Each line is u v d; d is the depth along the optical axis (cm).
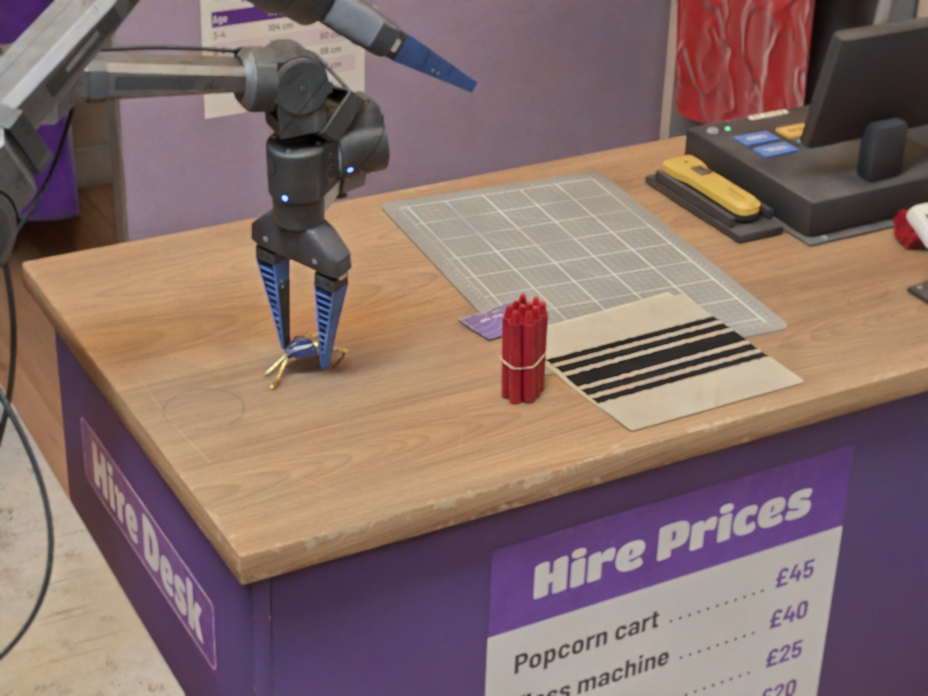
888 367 189.2
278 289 180.3
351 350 189.1
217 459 170.0
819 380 186.4
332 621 168.2
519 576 177.4
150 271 203.7
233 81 162.0
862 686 213.1
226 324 193.3
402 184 336.4
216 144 314.1
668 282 204.6
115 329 191.6
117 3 117.3
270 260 178.4
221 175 317.2
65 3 117.2
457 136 337.7
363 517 162.3
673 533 185.5
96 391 195.3
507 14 331.2
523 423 177.3
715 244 214.2
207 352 187.9
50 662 137.6
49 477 159.8
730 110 322.3
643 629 189.8
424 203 221.5
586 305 199.1
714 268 208.0
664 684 195.4
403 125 330.9
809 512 194.5
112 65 157.2
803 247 214.1
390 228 215.4
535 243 212.5
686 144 233.0
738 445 184.5
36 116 114.6
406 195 223.9
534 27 335.3
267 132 317.9
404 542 168.3
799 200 214.8
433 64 139.6
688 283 204.5
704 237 215.8
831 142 215.2
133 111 303.8
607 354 189.0
